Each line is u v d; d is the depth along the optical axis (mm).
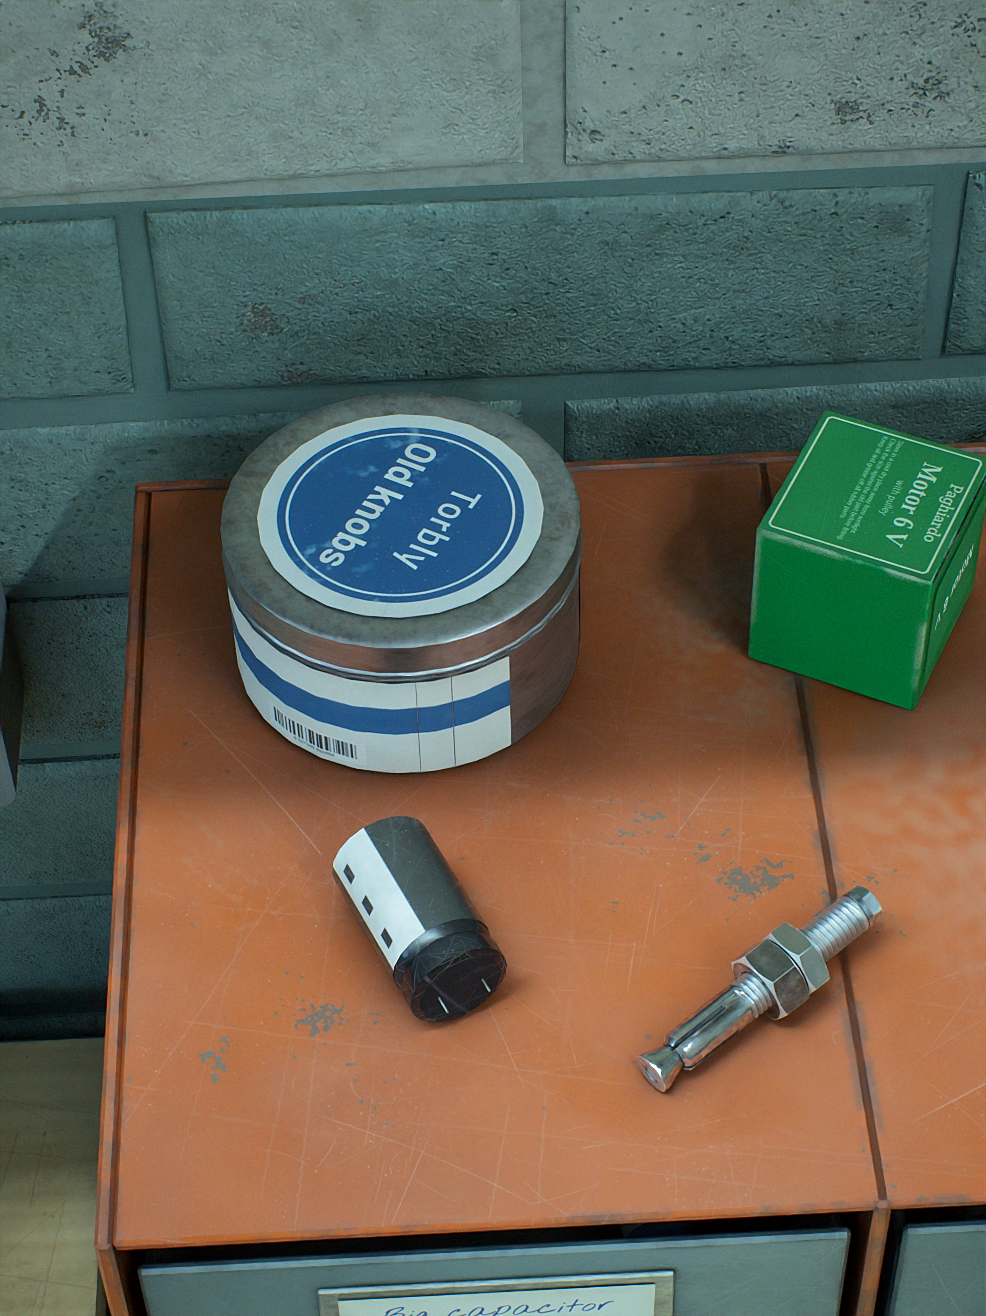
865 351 797
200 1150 629
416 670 670
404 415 717
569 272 770
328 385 802
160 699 720
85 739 906
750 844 684
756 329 789
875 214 760
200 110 723
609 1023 650
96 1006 1026
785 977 637
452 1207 617
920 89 729
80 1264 915
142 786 701
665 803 693
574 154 740
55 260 757
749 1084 637
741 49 716
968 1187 618
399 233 756
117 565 848
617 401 810
